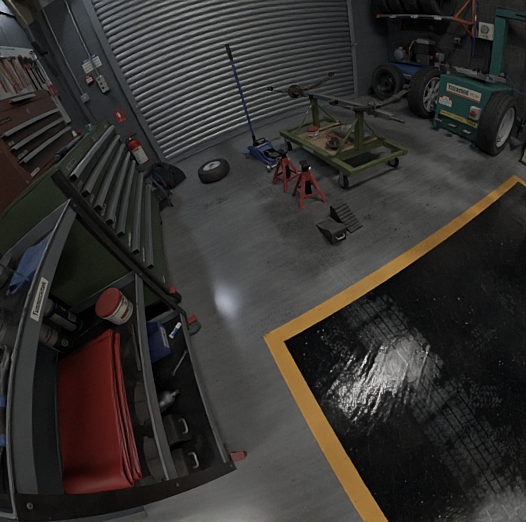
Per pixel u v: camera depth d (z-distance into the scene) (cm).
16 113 44.0
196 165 244.3
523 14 62.8
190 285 135.1
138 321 62.5
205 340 110.7
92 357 56.2
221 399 91.1
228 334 110.5
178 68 192.2
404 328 93.5
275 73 238.9
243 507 61.4
